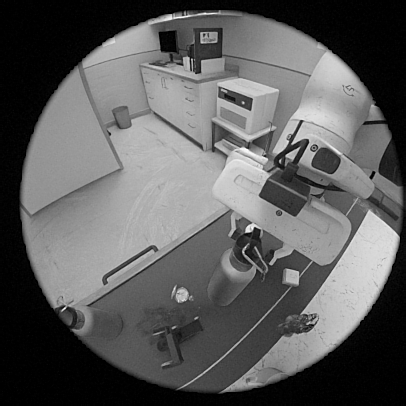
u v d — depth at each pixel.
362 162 0.217
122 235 1.501
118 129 2.798
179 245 0.597
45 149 1.372
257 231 0.268
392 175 0.175
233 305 0.475
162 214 1.652
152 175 2.017
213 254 0.576
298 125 0.185
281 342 0.408
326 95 0.165
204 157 2.243
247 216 0.248
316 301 0.472
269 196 0.164
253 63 1.643
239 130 1.777
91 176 1.874
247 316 0.455
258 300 0.483
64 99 1.242
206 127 2.086
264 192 0.166
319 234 0.206
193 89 1.770
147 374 0.354
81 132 1.528
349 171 0.135
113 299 0.477
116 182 1.944
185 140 2.516
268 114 1.666
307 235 0.213
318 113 0.172
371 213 0.680
